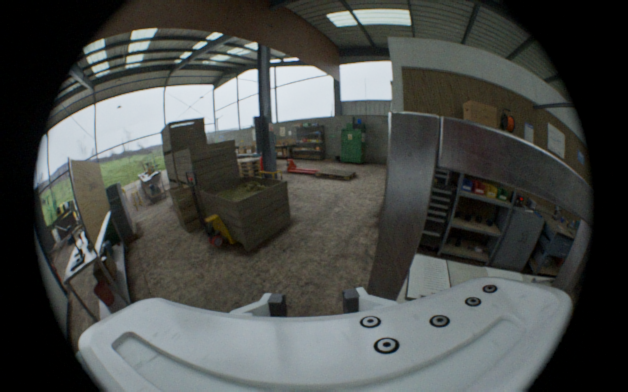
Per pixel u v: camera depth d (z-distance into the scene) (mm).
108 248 1454
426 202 118
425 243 1995
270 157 4904
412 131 105
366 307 87
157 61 4373
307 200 3947
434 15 1914
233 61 8643
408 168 117
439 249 1923
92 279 1008
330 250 2287
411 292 585
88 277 975
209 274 1832
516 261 1179
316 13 3506
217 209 2353
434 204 1743
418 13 2193
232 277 1824
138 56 2771
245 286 1711
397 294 164
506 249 1284
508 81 749
